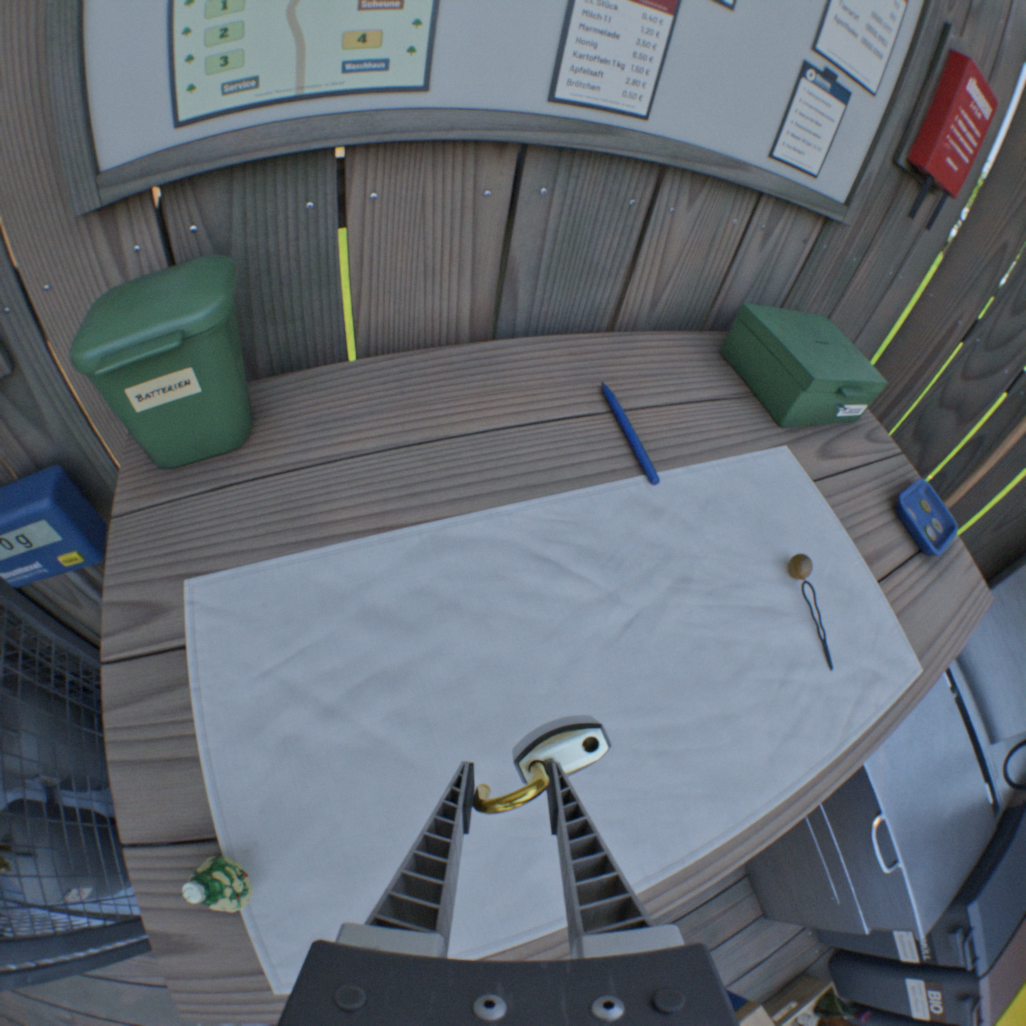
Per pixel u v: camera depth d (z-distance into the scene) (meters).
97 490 0.464
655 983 0.055
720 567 0.382
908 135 0.359
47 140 0.140
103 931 0.332
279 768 0.246
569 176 0.394
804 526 0.427
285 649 0.291
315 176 0.311
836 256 0.587
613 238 0.478
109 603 0.276
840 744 0.300
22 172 0.144
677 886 0.235
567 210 0.430
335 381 0.441
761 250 0.547
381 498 0.372
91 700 0.847
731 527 0.409
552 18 0.228
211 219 0.298
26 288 0.229
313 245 0.368
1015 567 0.579
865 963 0.602
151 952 0.550
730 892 0.889
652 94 0.309
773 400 0.512
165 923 0.162
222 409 0.328
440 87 0.268
